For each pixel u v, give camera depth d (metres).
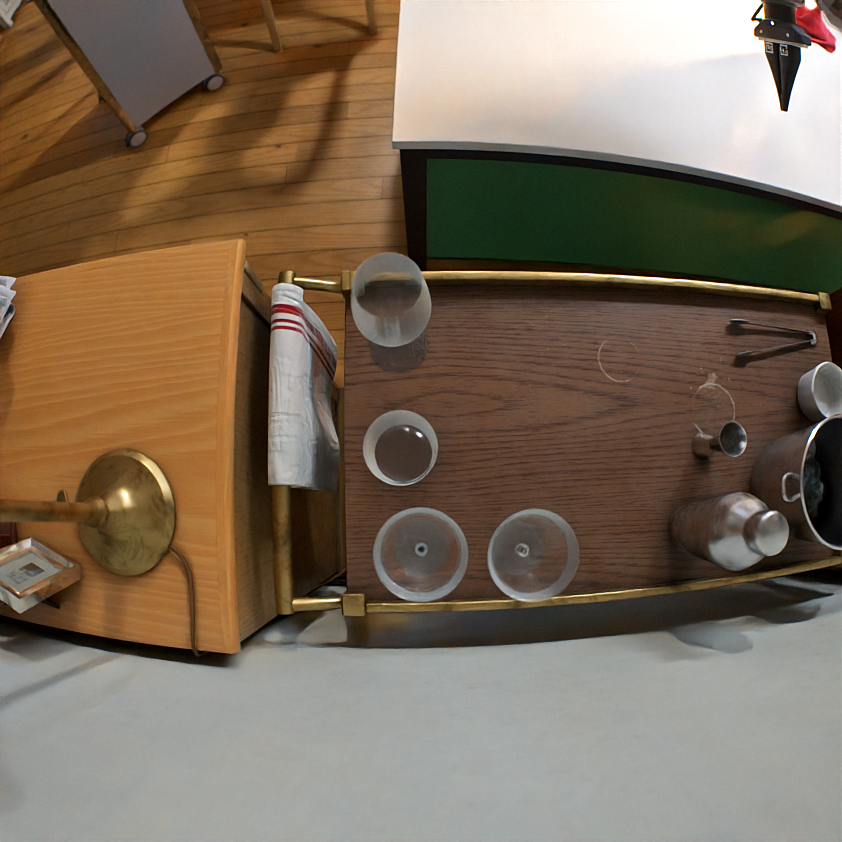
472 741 0.394
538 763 0.344
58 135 1.681
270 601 0.765
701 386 0.729
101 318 0.618
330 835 0.250
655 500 0.710
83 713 0.372
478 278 0.725
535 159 0.835
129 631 0.570
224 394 0.605
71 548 0.582
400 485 0.713
